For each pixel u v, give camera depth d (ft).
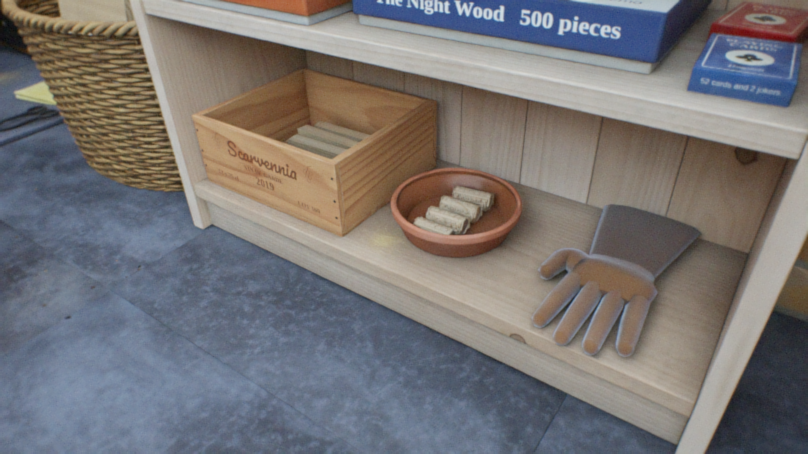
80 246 2.948
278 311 2.515
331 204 2.401
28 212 3.226
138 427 2.046
